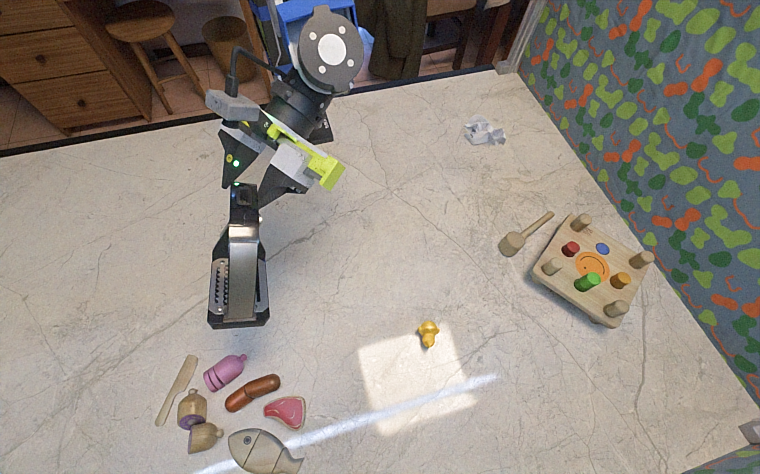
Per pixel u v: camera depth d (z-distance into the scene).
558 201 0.779
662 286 0.690
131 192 0.758
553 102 0.876
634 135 0.687
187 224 0.725
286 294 0.660
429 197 0.775
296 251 0.703
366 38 2.300
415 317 0.646
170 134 0.840
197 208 0.744
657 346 0.634
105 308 0.638
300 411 0.549
